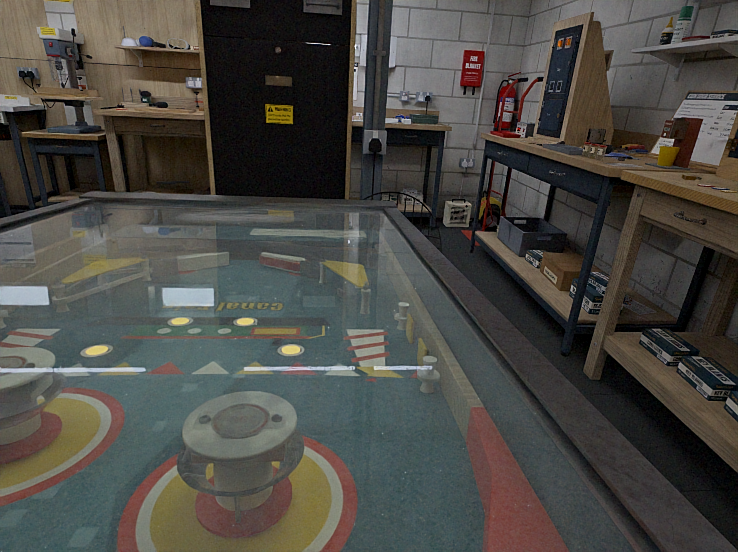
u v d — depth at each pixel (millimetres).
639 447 1618
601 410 1802
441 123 4170
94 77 3769
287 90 1736
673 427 1730
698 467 1543
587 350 2236
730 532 1310
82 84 3780
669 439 1666
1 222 571
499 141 2912
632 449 197
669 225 1557
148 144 4010
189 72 3818
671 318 2215
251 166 1834
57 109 3836
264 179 1859
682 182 1530
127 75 3785
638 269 2505
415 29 3848
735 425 1404
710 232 1392
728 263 1897
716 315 1951
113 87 3810
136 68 3771
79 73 3747
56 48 3350
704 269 2047
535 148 2418
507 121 4051
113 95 3834
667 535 154
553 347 2245
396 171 4305
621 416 1774
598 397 1881
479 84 4028
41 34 3298
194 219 670
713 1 2044
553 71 2620
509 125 4080
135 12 3616
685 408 1490
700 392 1550
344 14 1654
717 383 1491
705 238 1410
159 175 4121
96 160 3575
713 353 1816
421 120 3835
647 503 167
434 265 469
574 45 2404
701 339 1921
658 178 1587
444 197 4447
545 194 3563
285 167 1848
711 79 2050
